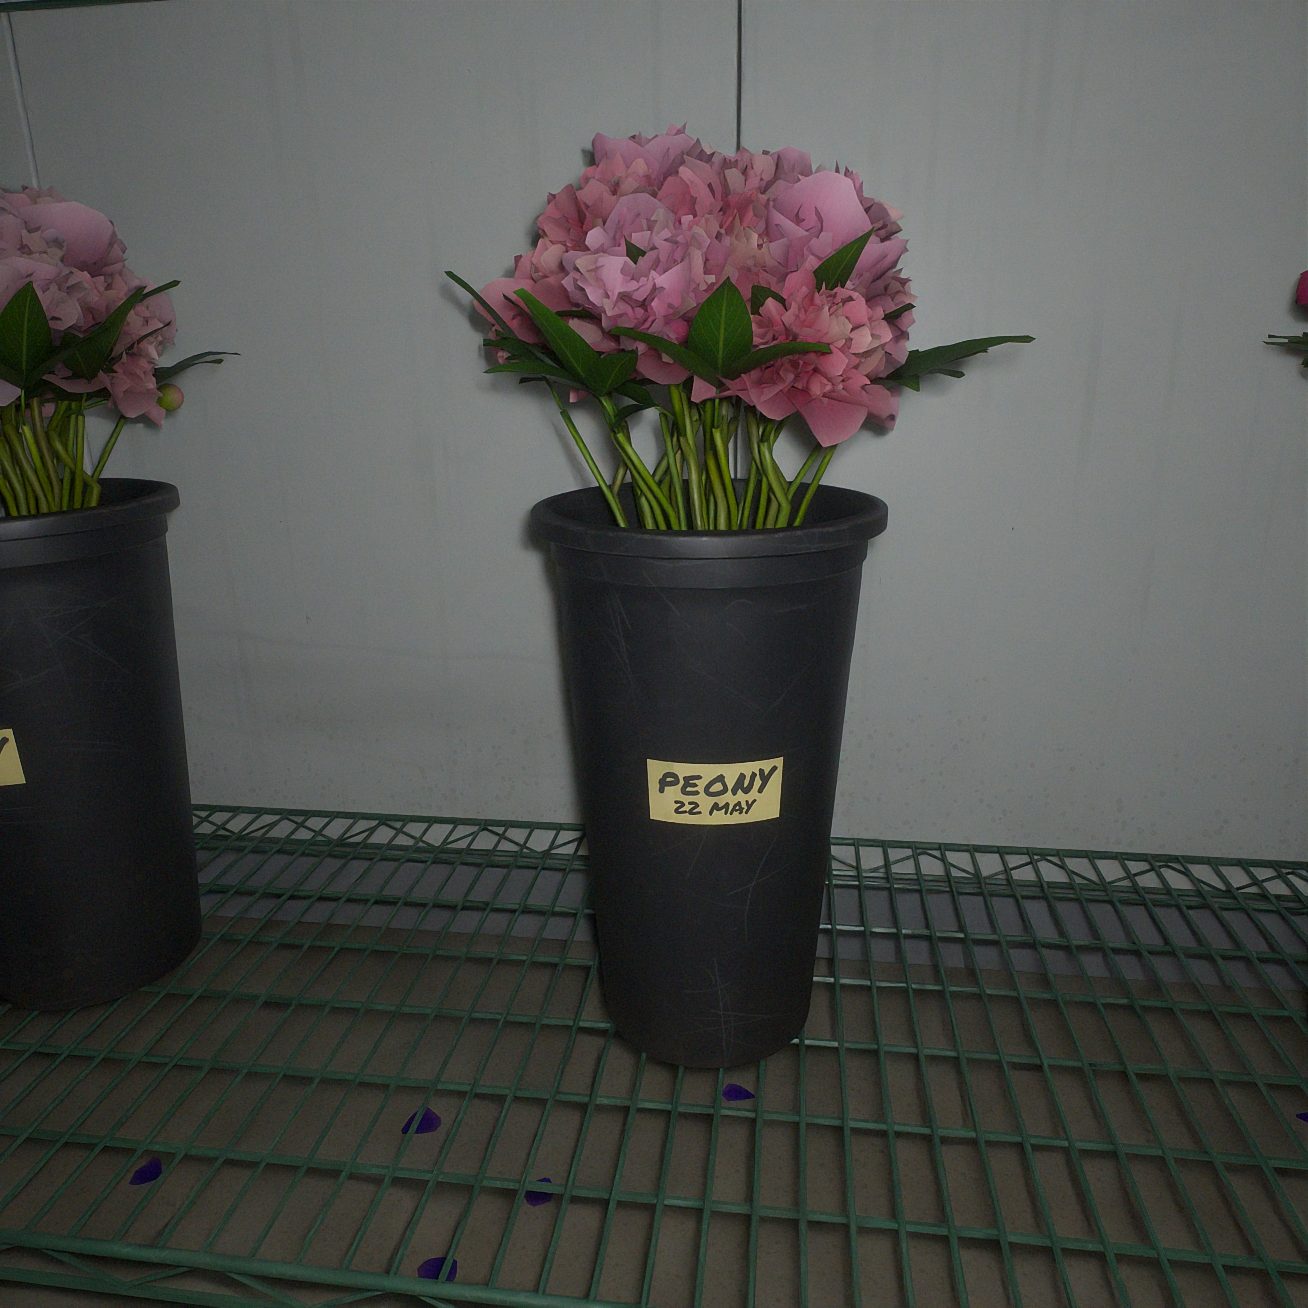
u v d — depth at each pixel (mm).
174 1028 842
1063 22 675
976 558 793
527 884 943
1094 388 743
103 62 773
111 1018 856
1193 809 831
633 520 628
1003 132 700
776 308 431
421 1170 522
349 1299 469
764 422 521
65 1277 494
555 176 751
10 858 602
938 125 705
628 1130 541
